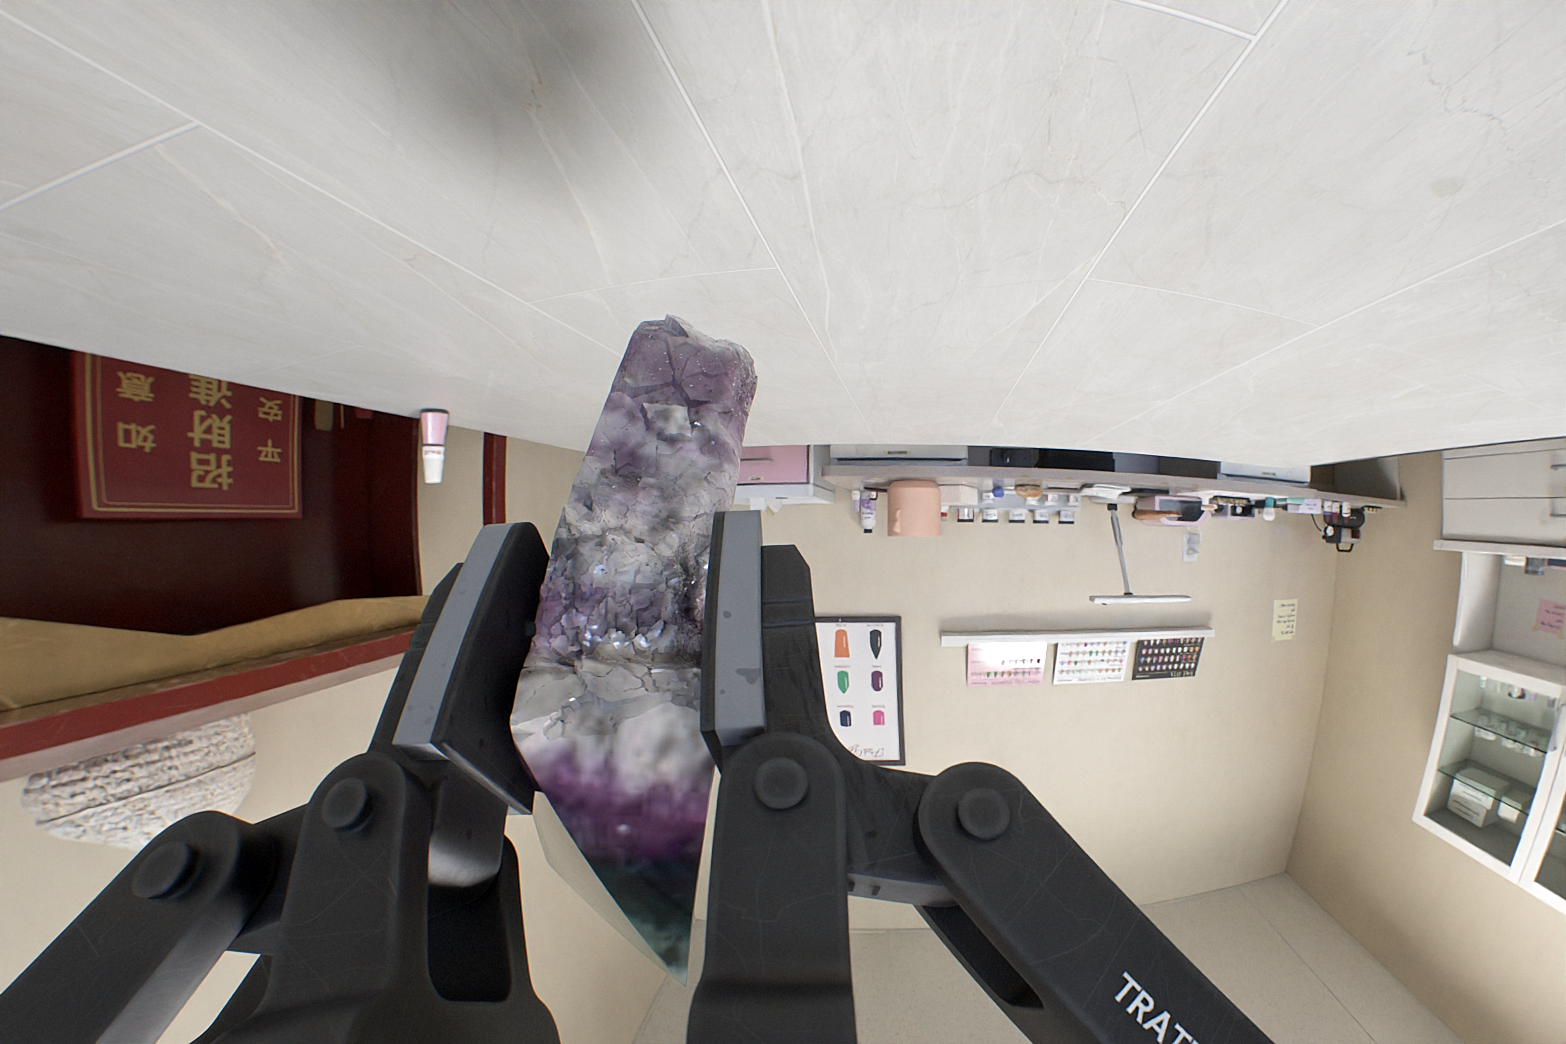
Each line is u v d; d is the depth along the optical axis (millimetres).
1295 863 2250
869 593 1866
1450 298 192
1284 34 79
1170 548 1999
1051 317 303
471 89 72
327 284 122
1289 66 90
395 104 65
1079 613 1979
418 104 69
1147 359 373
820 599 1844
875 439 764
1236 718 2140
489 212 124
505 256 156
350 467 537
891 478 1305
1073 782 2066
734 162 138
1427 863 1449
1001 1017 1565
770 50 91
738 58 92
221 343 124
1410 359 286
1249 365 361
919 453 1273
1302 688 2176
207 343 118
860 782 50
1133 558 1982
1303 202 152
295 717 433
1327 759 2126
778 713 53
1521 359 233
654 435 81
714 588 57
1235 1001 1538
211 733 267
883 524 1843
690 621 73
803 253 214
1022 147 143
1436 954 1293
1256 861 2278
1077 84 111
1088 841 2115
